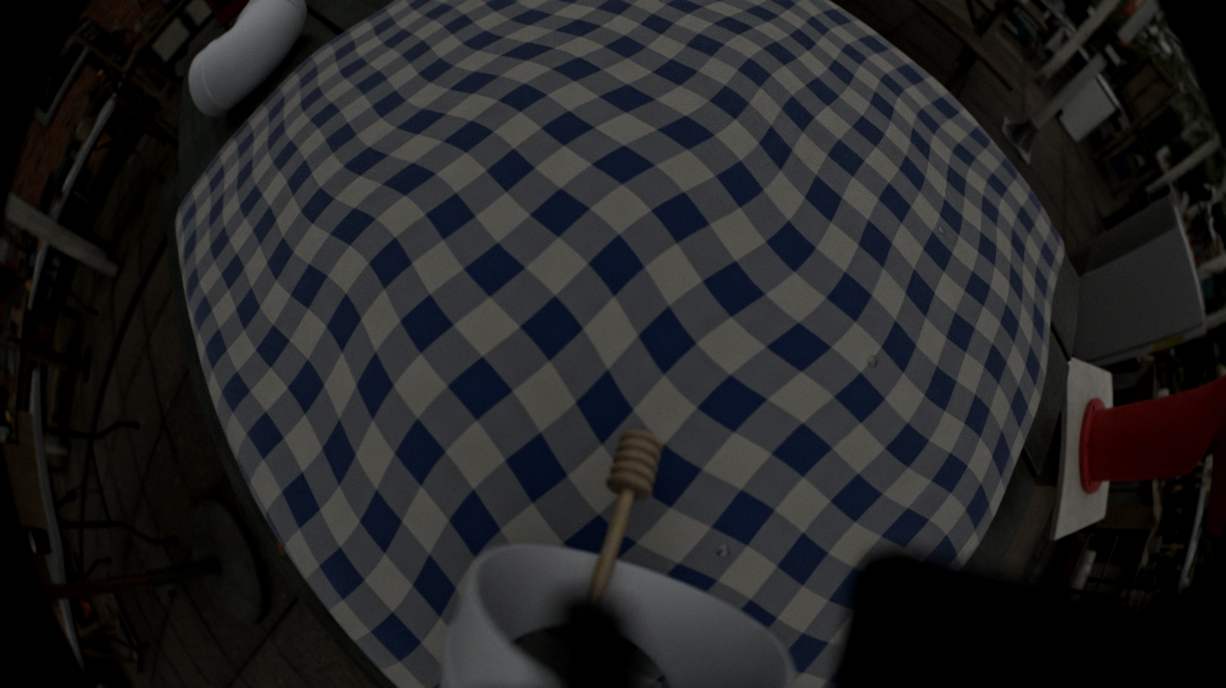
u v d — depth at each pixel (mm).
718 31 279
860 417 210
